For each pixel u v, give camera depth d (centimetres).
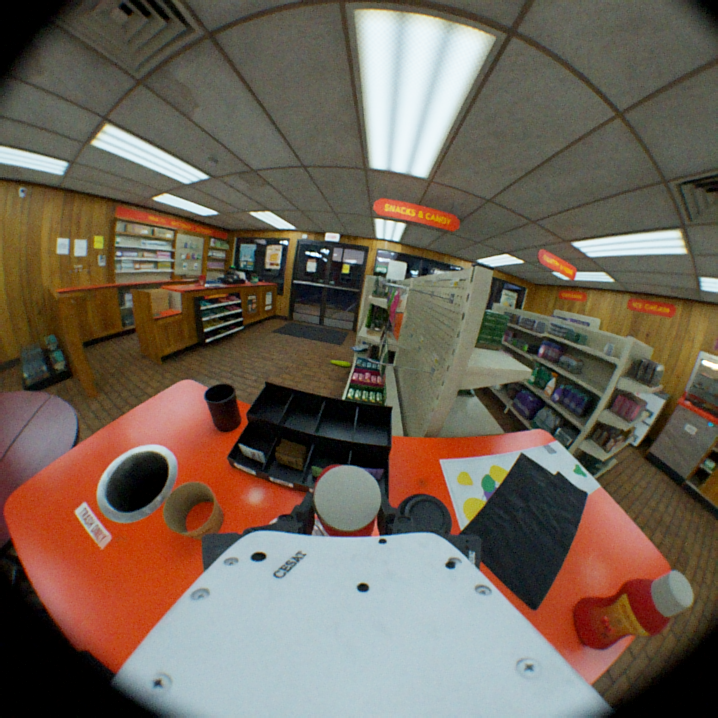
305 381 190.8
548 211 103.6
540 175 71.3
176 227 198.1
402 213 154.5
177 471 15.1
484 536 16.4
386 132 75.4
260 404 35.3
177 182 97.4
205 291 184.6
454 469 33.1
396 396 101.7
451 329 50.4
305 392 38.3
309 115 61.2
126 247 111.5
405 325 128.4
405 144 84.5
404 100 49.7
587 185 55.1
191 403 31.6
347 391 92.6
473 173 98.2
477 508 22.5
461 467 33.6
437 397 48.1
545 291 361.4
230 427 29.9
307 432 30.3
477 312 40.1
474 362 48.2
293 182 146.8
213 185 126.4
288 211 238.0
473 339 41.7
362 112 59.8
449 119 56.5
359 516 8.1
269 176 129.9
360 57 27.2
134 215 106.9
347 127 73.3
